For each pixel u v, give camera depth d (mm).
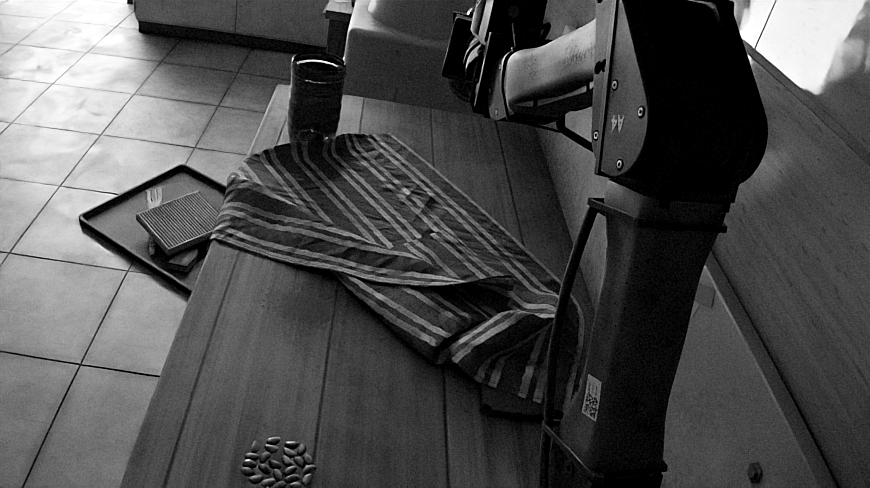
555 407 660
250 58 3419
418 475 580
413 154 1041
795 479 413
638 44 357
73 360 1673
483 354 677
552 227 950
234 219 815
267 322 694
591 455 418
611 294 406
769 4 547
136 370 1694
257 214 829
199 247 2134
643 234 374
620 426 412
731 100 363
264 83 3204
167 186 2299
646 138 346
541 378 687
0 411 1498
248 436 577
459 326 713
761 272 520
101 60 3106
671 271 384
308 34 3449
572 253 427
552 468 471
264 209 834
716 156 362
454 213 928
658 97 347
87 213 2130
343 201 899
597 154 393
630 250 385
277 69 3365
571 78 464
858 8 432
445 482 579
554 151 1070
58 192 2221
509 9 615
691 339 577
